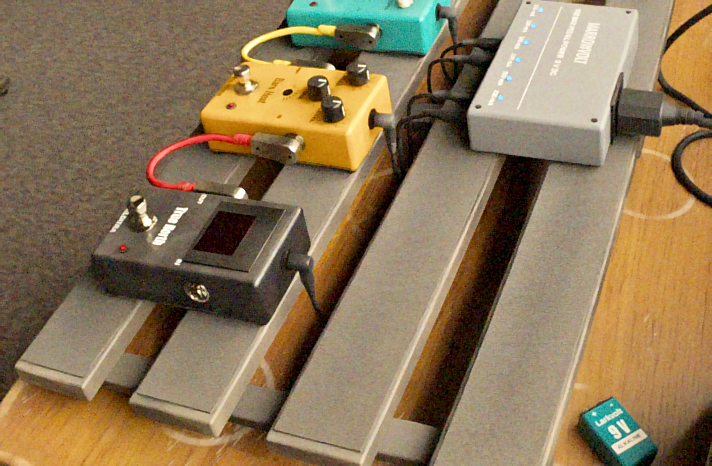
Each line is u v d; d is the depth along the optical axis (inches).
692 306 24.74
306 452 19.27
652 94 23.99
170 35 89.24
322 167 25.76
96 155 77.30
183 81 84.08
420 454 19.38
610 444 21.05
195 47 87.74
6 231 71.31
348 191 25.06
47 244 70.32
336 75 26.21
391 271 22.47
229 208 22.62
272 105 25.61
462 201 23.89
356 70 25.29
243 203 22.75
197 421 20.21
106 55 87.21
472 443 18.62
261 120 25.22
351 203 25.39
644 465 21.08
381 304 21.75
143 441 22.04
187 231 22.32
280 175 25.79
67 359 21.97
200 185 23.85
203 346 21.64
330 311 24.78
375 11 28.50
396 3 28.68
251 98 26.03
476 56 26.98
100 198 73.73
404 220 23.70
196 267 21.36
